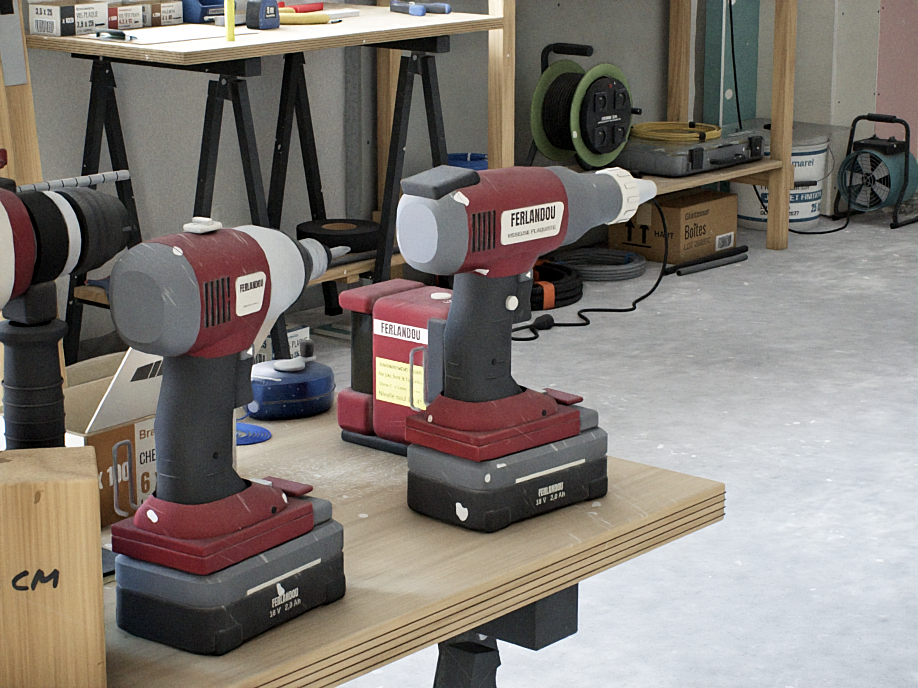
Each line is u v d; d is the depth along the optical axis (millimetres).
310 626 1216
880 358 4992
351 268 4893
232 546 1172
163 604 1177
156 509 1177
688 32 6304
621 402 4615
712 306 5505
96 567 1089
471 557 1328
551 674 3167
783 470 4146
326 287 5366
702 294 5640
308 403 1625
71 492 1077
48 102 4719
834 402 4621
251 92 5184
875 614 3407
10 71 2046
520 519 1391
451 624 1269
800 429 4420
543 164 5991
